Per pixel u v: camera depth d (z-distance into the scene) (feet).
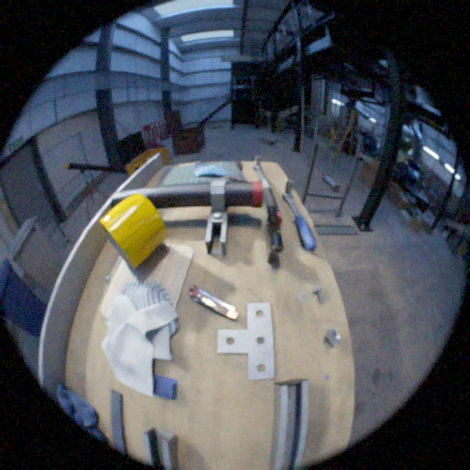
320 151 14.649
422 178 6.666
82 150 7.316
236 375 0.572
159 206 1.228
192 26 7.839
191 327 0.767
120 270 0.998
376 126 25.714
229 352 0.656
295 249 1.150
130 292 0.861
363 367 1.849
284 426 0.253
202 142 13.605
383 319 2.628
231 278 0.997
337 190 7.589
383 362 1.635
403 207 6.635
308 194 5.490
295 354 0.628
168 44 9.411
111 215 0.780
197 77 24.308
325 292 0.878
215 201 1.184
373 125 25.953
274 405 0.410
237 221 1.382
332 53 4.912
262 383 0.529
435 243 4.187
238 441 0.245
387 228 5.496
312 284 0.932
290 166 9.965
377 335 2.357
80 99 4.443
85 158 7.314
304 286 0.928
